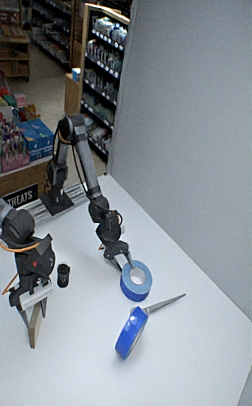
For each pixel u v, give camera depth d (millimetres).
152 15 1052
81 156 904
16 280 925
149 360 855
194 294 1097
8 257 981
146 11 1068
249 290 1048
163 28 1030
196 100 1005
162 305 985
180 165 1145
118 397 757
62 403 710
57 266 1013
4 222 611
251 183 928
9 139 1581
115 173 1511
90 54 3126
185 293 1088
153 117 1189
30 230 635
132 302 991
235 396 848
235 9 821
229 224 1039
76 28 5099
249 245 997
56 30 5630
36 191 1876
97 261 1082
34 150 1735
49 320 859
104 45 3303
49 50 5671
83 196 1306
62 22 5385
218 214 1065
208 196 1079
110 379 784
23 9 6669
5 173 1606
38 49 6059
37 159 1792
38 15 6113
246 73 846
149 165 1288
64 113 4064
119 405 743
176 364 869
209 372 880
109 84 3192
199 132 1032
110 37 2950
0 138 1557
